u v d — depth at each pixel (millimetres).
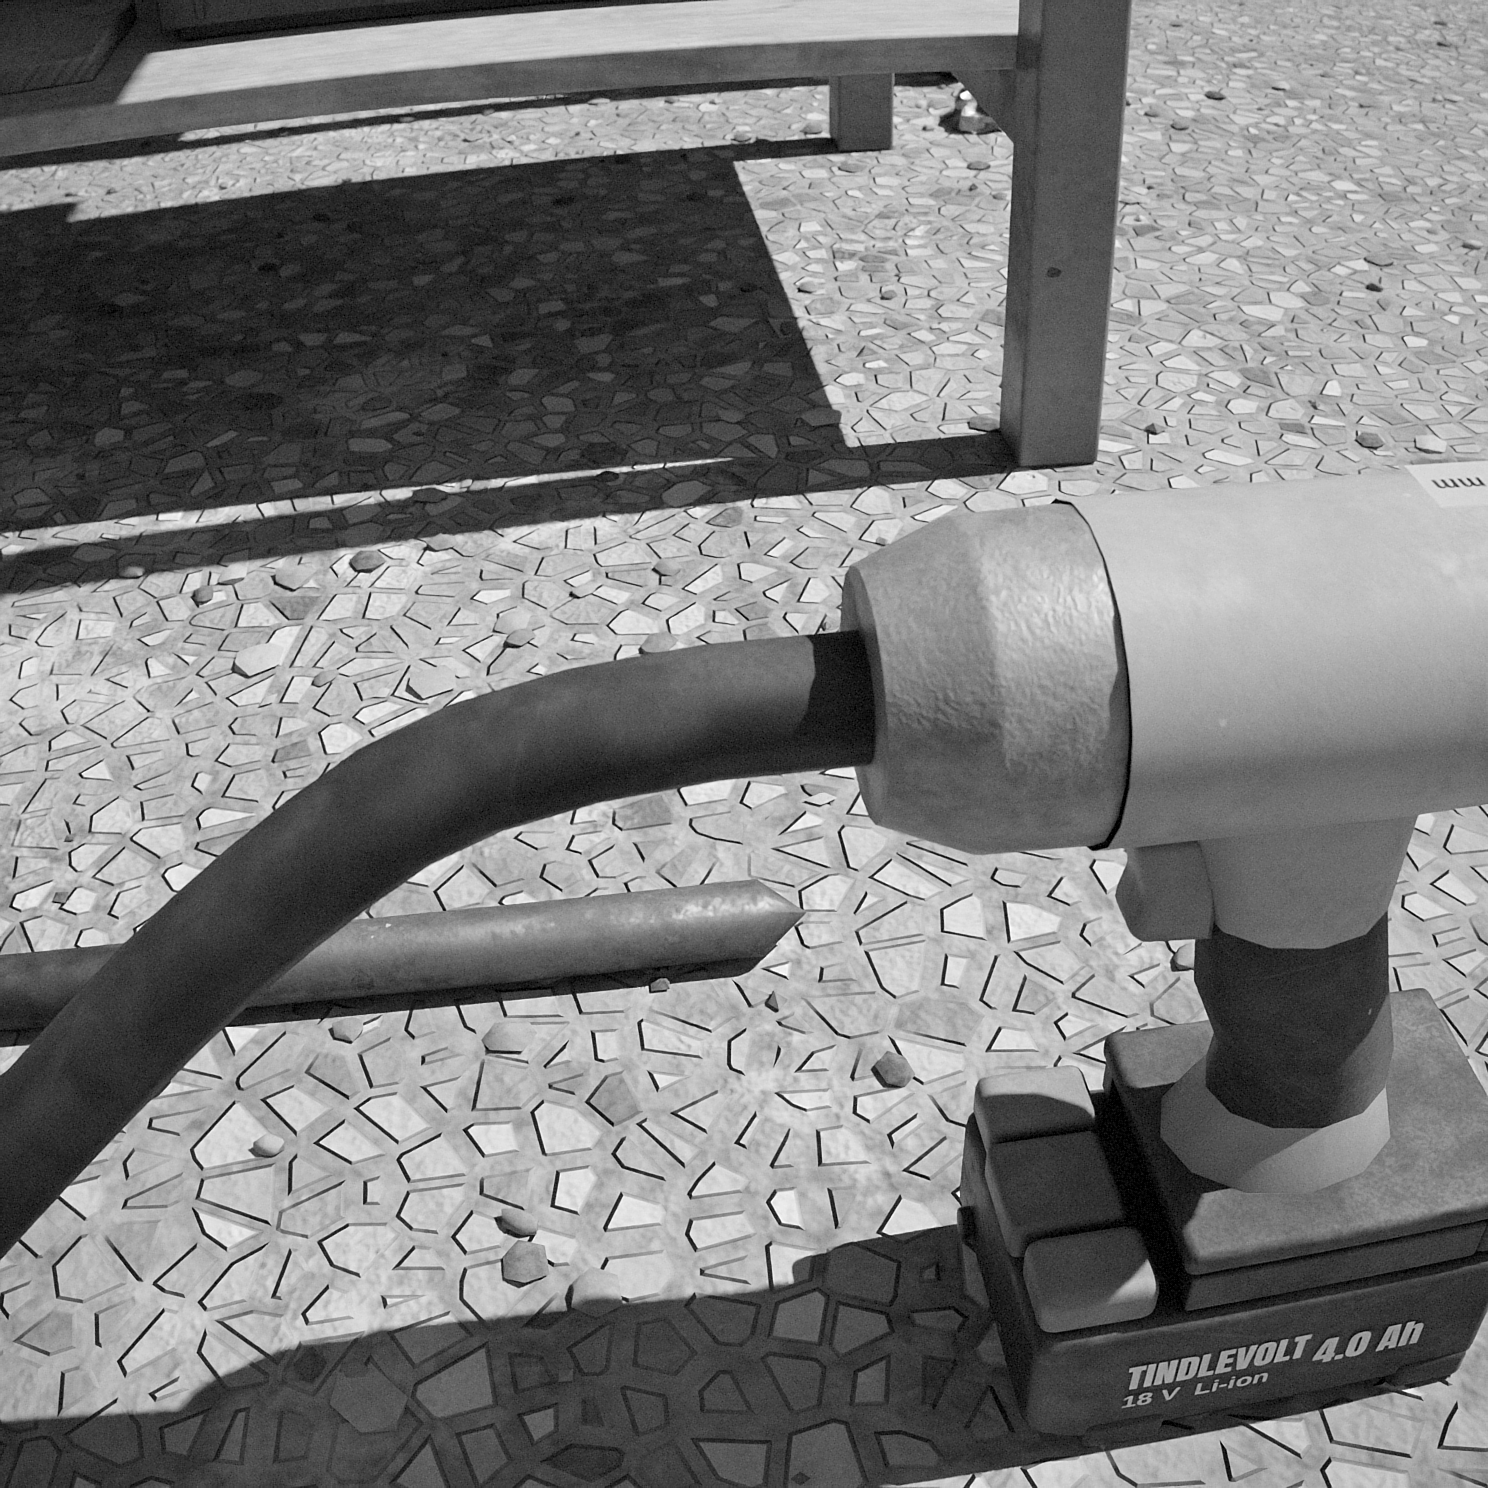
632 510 808
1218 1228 393
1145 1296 392
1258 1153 398
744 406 891
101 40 755
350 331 983
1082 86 723
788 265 1044
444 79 725
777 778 649
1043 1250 401
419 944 549
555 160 1215
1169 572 301
